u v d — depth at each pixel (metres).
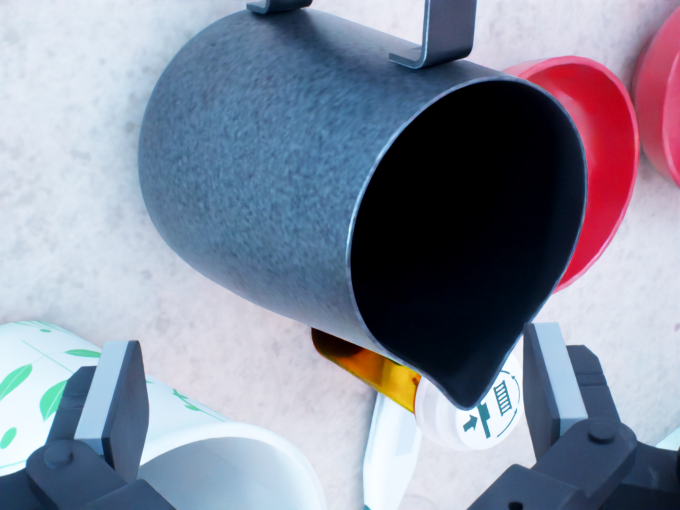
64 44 0.347
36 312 0.367
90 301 0.376
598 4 0.468
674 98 0.503
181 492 0.350
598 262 0.513
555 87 0.450
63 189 0.360
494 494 0.195
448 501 0.502
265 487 0.322
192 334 0.402
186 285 0.395
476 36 0.437
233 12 0.376
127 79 0.362
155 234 0.383
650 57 0.469
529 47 0.454
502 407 0.383
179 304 0.396
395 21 0.413
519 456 0.521
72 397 0.244
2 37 0.336
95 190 0.366
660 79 0.461
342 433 0.456
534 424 0.247
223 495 0.338
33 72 0.344
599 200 0.468
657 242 0.533
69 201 0.362
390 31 0.413
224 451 0.333
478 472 0.508
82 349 0.339
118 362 0.247
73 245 0.367
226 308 0.407
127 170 0.370
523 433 0.518
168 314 0.395
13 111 0.344
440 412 0.376
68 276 0.369
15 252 0.357
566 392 0.230
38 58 0.344
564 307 0.509
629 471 0.213
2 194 0.349
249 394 0.424
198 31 0.371
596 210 0.468
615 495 0.213
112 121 0.363
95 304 0.378
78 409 0.240
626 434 0.215
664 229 0.533
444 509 0.502
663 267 0.541
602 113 0.457
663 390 0.568
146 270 0.385
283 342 0.426
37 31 0.341
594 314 0.522
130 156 0.370
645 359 0.553
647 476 0.213
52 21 0.343
